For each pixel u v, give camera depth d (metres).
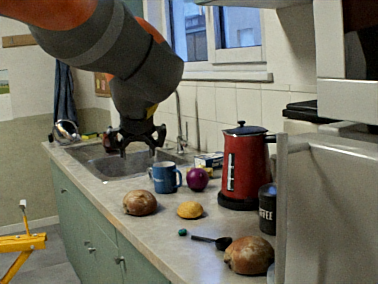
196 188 1.256
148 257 0.900
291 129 0.738
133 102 0.751
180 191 1.280
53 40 0.460
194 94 1.817
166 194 1.259
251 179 1.069
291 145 0.406
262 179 1.078
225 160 1.110
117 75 0.610
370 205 0.352
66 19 0.412
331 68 0.423
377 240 0.348
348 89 0.407
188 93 1.866
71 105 3.101
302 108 0.705
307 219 0.435
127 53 0.583
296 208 0.449
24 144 3.110
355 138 0.432
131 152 1.889
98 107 3.272
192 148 1.905
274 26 1.279
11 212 3.128
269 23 1.298
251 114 1.468
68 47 0.495
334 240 0.400
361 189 0.360
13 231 3.146
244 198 1.079
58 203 2.352
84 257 1.885
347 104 0.411
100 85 3.099
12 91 2.993
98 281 1.692
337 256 0.398
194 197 1.215
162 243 0.908
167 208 1.135
